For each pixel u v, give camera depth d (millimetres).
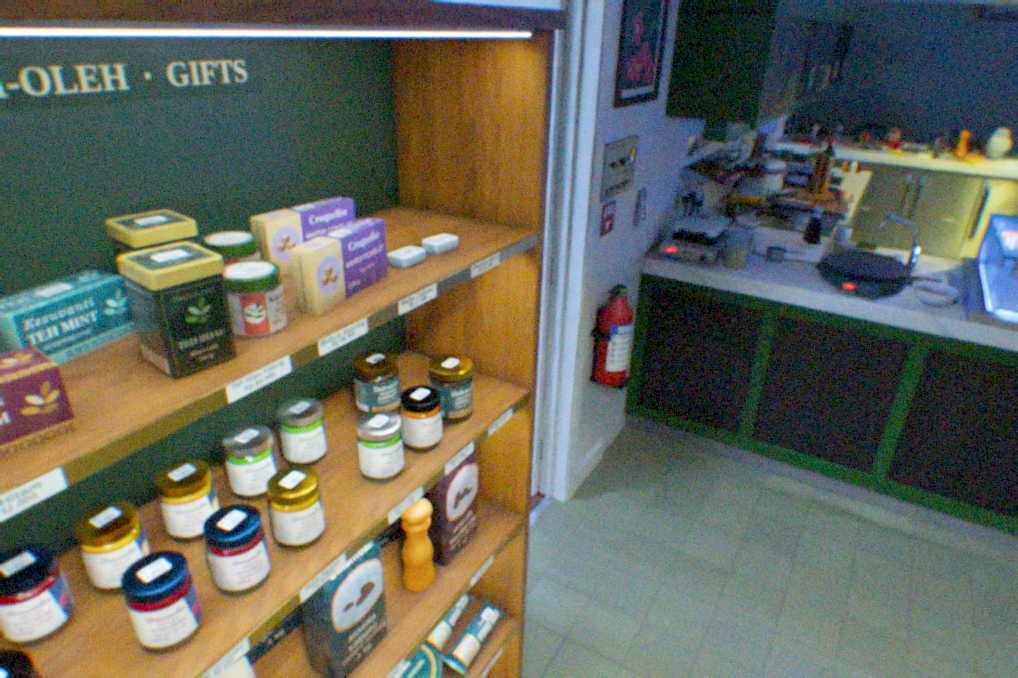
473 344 1405
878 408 2669
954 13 6672
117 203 866
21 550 788
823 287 2664
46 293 710
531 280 1269
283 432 1081
